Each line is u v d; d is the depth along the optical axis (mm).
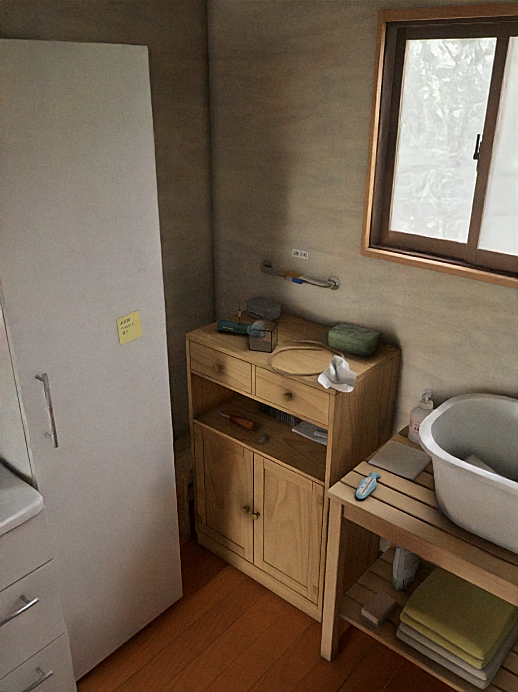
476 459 1725
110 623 1898
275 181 2140
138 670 1956
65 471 1598
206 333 2109
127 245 1553
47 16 1691
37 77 1260
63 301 1453
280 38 1949
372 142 1841
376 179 1903
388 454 1894
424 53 1741
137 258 1589
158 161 2118
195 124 2199
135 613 1978
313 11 1847
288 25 1916
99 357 1582
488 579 1490
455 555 1512
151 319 1684
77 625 1788
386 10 1691
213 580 2302
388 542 2324
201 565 2371
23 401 1444
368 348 1924
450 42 1686
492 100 1621
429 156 1825
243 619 2139
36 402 1472
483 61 1646
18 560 1485
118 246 1532
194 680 1924
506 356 1789
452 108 1738
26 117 1266
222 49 2111
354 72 1822
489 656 1692
